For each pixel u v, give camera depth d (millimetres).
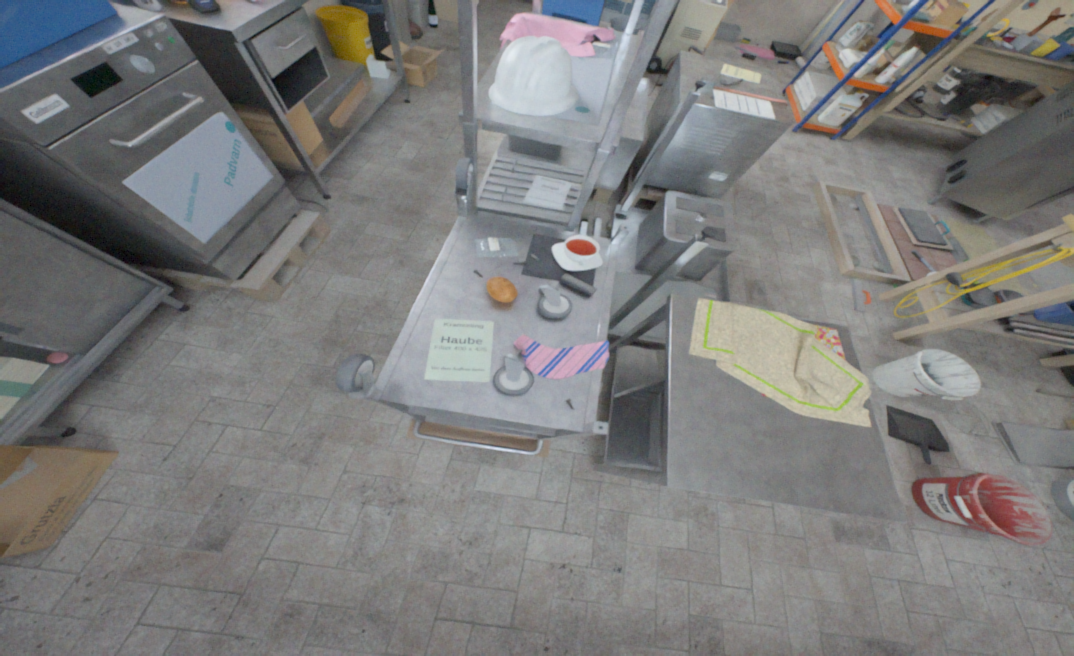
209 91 1046
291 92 1498
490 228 1019
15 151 782
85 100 791
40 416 1064
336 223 1806
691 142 1729
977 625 1255
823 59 3678
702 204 1754
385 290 1640
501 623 1085
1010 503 1349
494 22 3284
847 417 925
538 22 1065
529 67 792
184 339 1401
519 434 1347
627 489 1333
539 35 1081
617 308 1708
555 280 952
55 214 1047
